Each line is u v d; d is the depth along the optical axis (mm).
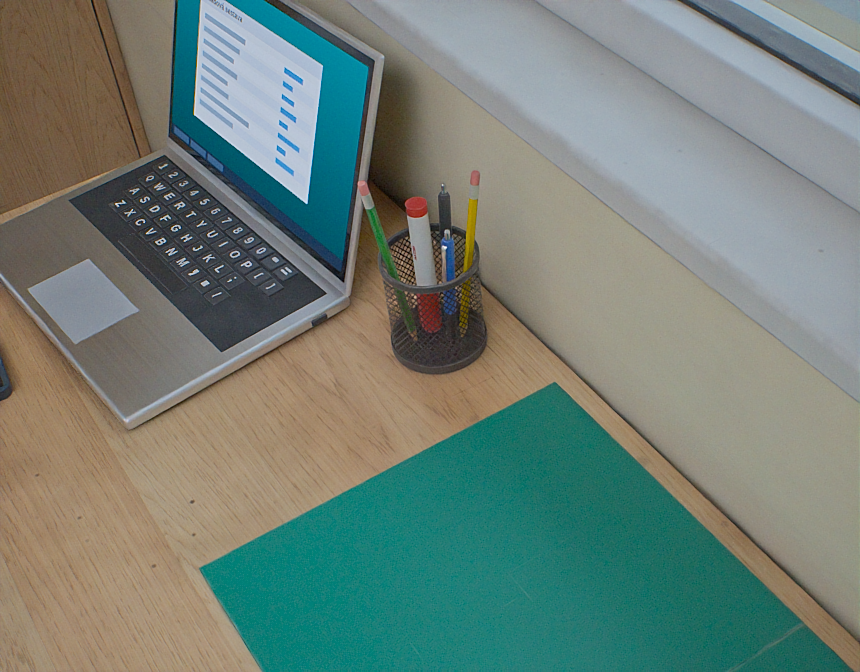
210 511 984
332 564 934
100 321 1133
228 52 1186
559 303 1050
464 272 1012
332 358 1096
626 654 858
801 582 905
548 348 1108
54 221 1248
